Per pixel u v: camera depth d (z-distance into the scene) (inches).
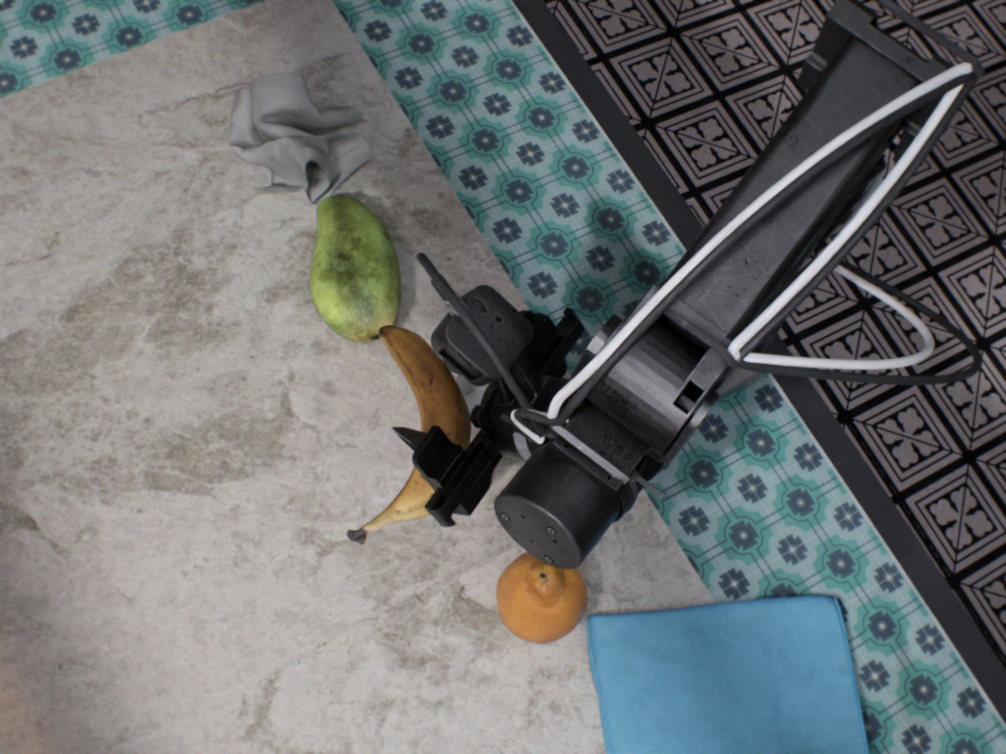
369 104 48.14
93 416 41.70
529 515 29.96
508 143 48.46
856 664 42.24
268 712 38.78
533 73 49.95
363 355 43.99
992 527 81.45
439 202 46.86
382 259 43.09
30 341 42.40
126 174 45.45
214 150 46.37
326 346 43.92
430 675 39.97
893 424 83.39
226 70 47.84
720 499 43.91
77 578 39.52
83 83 46.72
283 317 44.12
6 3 47.79
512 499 29.92
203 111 46.97
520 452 33.30
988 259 89.88
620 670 40.29
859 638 42.62
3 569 39.27
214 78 47.62
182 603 39.71
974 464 83.09
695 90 91.93
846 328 85.78
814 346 84.85
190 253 44.57
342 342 44.07
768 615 41.80
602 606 41.68
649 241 47.63
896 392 84.38
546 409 32.35
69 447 41.16
